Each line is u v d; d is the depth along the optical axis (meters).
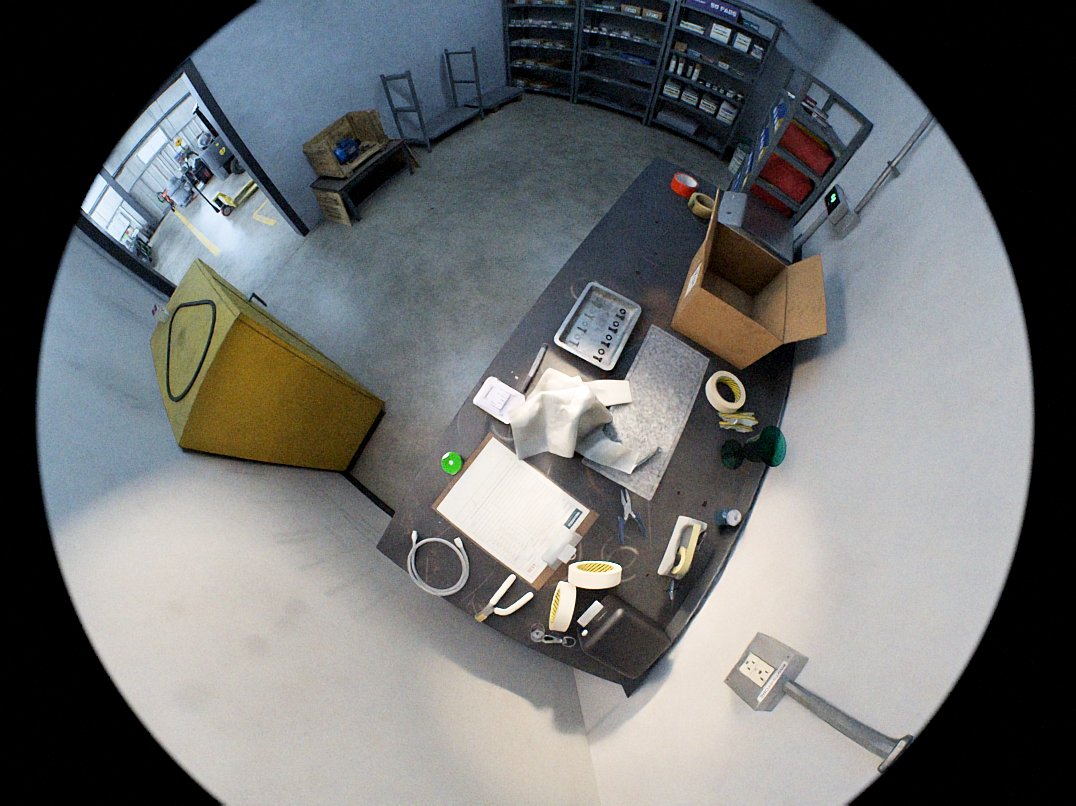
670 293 0.801
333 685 0.336
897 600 0.138
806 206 0.808
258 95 0.609
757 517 0.587
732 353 0.713
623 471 0.693
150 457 0.341
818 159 0.586
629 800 0.228
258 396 0.748
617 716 0.504
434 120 2.161
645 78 1.936
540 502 0.681
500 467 0.698
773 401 0.721
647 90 1.878
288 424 0.944
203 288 0.587
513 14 1.374
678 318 0.723
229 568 0.382
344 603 0.605
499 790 0.258
